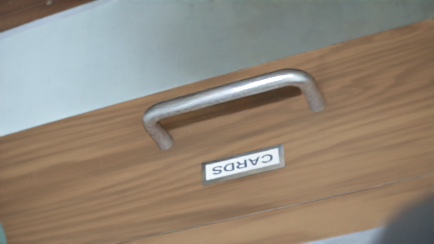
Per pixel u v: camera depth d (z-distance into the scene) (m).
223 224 0.390
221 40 1.028
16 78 1.147
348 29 0.957
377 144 0.401
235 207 0.413
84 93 1.071
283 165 0.415
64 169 0.475
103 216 0.443
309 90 0.411
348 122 0.416
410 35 0.433
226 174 0.426
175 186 0.435
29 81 1.131
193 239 0.392
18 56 1.175
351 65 0.437
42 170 0.482
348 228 0.363
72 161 0.476
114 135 0.475
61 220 0.453
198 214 0.419
